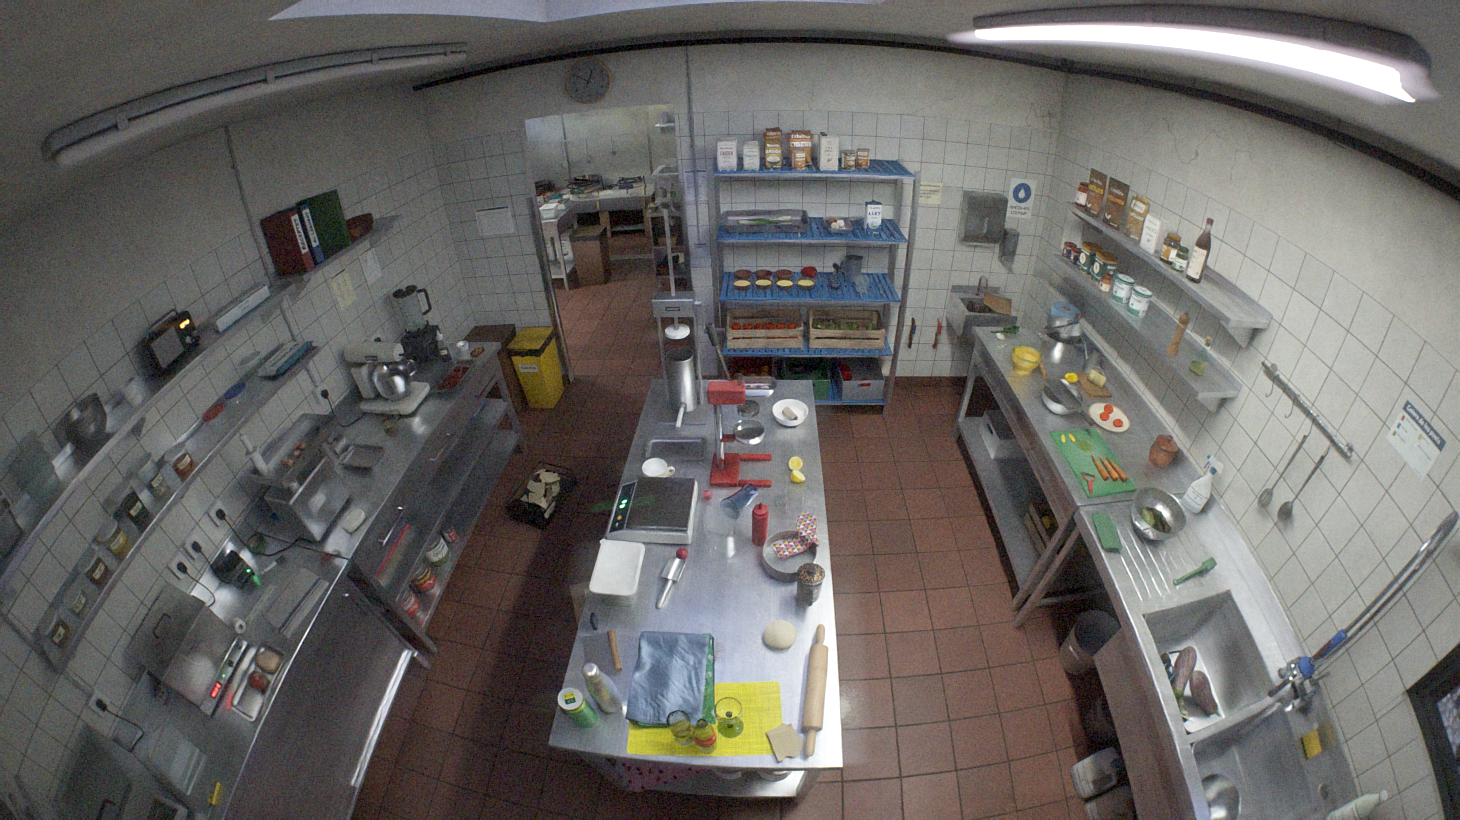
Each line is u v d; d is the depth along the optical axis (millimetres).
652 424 2313
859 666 2130
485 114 2965
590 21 1604
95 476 864
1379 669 477
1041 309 3254
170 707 862
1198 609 1297
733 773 1486
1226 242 1464
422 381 2679
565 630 2337
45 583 534
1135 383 2191
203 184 1347
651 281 5876
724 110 2925
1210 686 1107
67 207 689
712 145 3057
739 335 3390
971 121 2814
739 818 1555
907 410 3731
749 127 2978
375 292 2667
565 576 2623
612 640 1404
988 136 2853
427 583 2244
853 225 3110
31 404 595
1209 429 1612
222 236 1506
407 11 769
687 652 1360
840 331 3330
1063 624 2136
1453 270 382
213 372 1510
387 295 2786
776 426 2270
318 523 1667
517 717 1914
